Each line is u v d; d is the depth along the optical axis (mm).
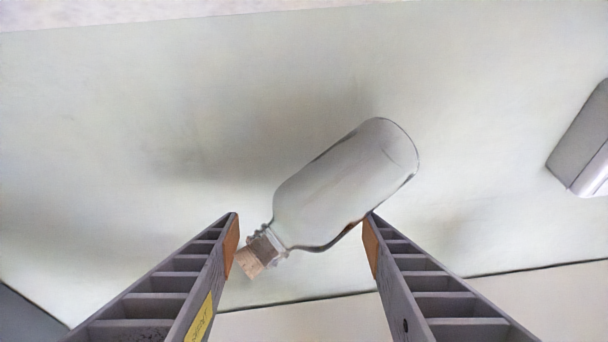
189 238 259
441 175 245
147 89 167
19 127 172
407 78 182
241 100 178
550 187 274
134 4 140
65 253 252
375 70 176
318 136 203
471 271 370
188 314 98
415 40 167
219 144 197
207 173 213
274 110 185
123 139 186
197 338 105
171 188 218
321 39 160
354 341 329
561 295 355
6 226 223
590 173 215
